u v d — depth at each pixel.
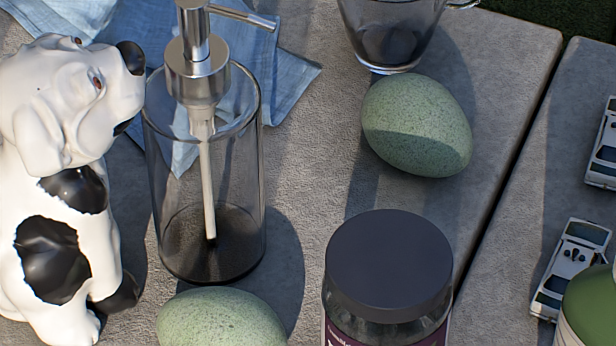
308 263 0.907
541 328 0.875
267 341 0.809
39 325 0.844
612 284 0.692
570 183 0.948
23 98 0.747
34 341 0.870
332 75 1.012
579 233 0.900
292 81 1.003
